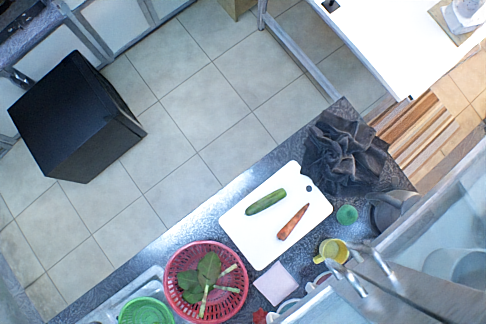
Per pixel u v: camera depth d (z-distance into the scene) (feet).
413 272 1.165
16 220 6.870
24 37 4.899
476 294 0.783
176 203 6.894
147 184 6.937
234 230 4.073
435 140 6.979
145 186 6.933
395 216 3.509
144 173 6.961
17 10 4.640
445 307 0.842
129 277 4.049
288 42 6.487
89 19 5.560
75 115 5.389
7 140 6.646
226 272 3.868
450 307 0.824
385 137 6.991
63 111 5.398
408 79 4.483
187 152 7.000
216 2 7.352
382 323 1.013
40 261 6.776
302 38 7.247
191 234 4.101
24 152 7.027
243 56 7.208
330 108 4.252
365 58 4.538
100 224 6.857
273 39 7.247
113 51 6.841
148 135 7.043
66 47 5.748
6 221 6.868
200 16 7.317
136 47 7.252
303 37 7.249
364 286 1.371
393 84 4.476
